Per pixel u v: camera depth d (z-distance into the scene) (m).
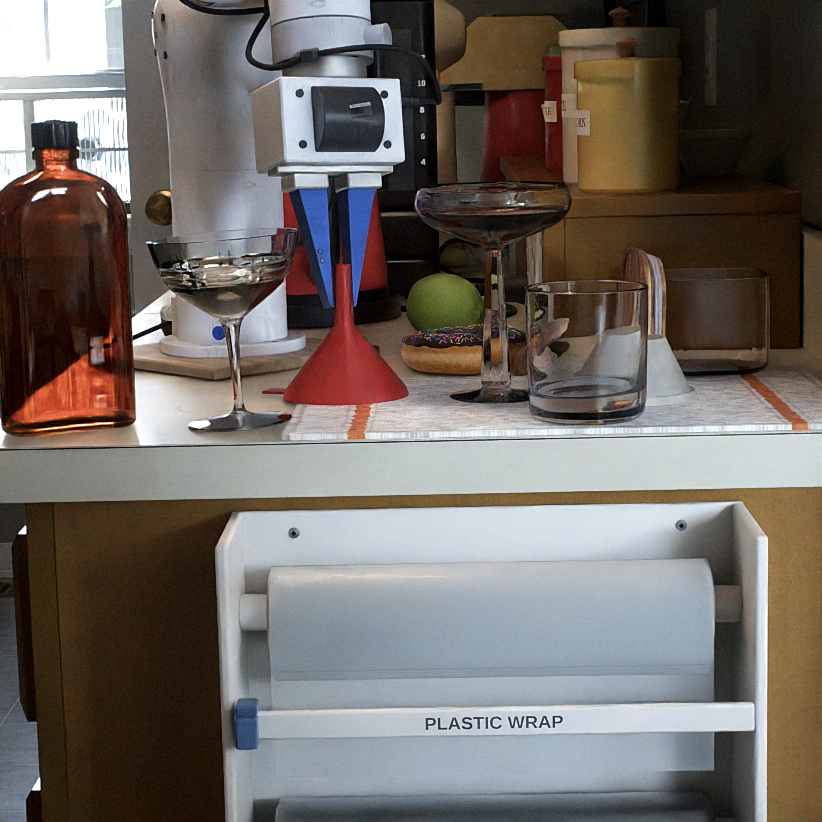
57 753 1.386
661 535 1.350
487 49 2.777
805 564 1.357
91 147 4.752
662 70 1.730
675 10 2.790
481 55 2.779
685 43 2.684
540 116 2.793
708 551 1.352
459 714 1.266
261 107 1.485
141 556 1.363
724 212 1.704
